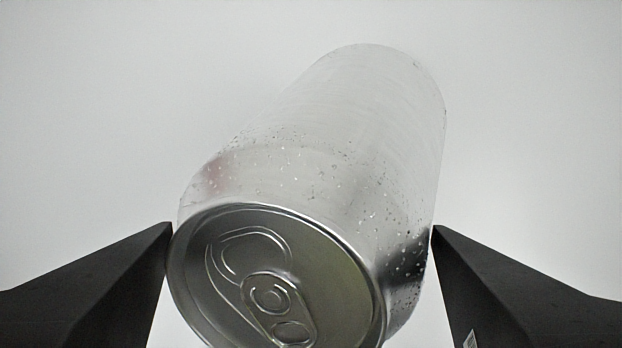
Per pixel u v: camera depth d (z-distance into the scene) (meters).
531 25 0.324
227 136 0.308
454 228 0.311
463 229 0.312
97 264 0.096
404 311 0.114
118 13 0.310
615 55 0.325
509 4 0.324
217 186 0.108
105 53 0.308
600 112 0.322
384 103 0.140
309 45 0.315
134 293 0.098
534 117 0.319
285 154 0.106
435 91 0.182
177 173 0.305
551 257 0.313
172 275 0.117
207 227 0.108
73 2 0.309
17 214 0.298
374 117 0.129
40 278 0.089
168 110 0.307
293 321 0.112
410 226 0.108
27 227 0.298
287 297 0.109
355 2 0.319
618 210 0.318
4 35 0.305
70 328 0.072
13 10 0.307
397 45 0.318
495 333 0.085
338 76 0.151
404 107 0.146
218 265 0.113
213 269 0.114
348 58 0.170
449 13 0.321
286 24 0.315
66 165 0.301
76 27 0.308
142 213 0.302
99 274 0.091
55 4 0.308
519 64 0.321
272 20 0.315
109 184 0.302
